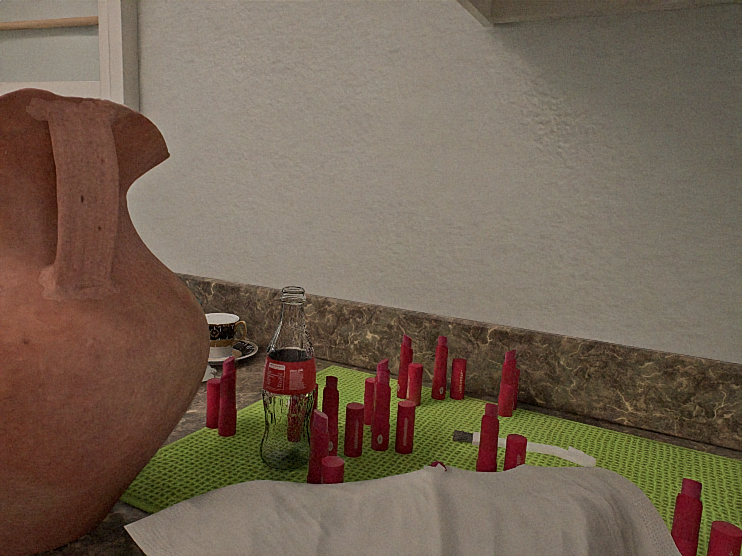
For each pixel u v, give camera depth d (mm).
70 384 347
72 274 362
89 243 361
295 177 918
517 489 415
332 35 859
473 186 794
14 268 360
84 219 354
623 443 675
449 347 819
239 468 564
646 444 677
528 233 769
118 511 490
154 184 1050
